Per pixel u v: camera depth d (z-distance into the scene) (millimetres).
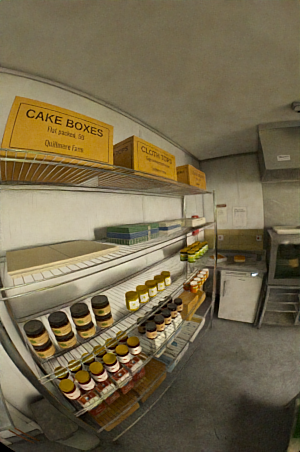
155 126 1338
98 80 659
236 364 959
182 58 537
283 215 1732
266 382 603
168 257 1559
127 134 1109
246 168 2021
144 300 694
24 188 542
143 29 343
